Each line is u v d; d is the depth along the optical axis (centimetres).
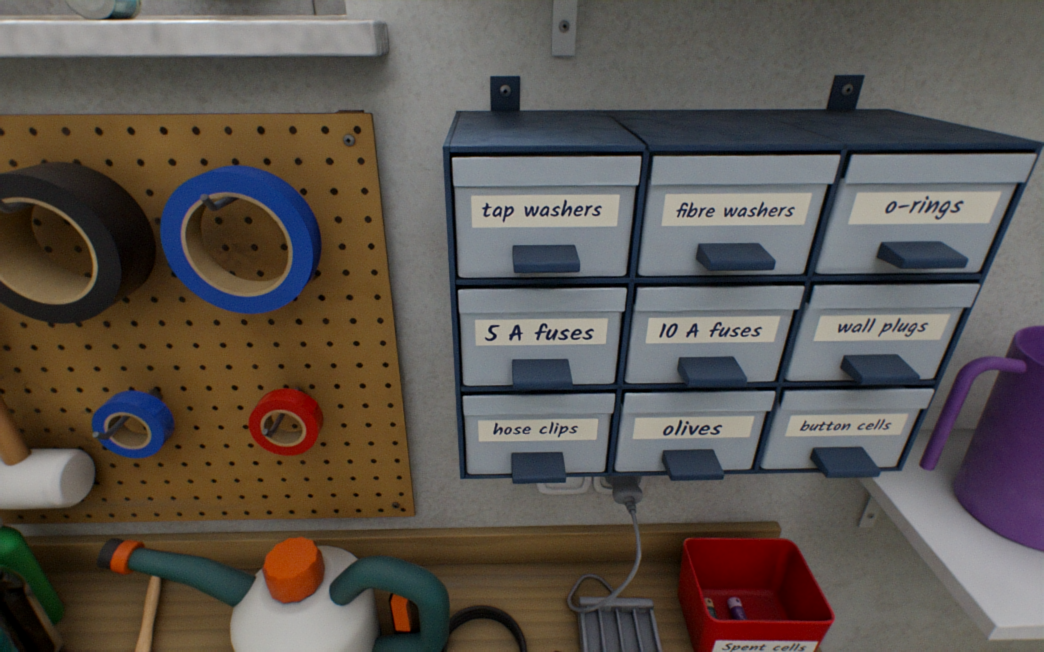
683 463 42.1
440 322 54.7
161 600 64.6
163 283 49.7
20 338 52.0
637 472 44.5
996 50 44.4
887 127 37.9
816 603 56.6
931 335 38.9
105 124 43.4
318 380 54.9
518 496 65.8
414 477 64.1
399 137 46.5
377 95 44.9
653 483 65.4
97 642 60.2
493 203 33.8
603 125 38.8
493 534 66.7
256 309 44.4
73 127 43.4
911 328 38.6
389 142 46.6
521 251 34.4
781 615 62.3
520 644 58.4
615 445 43.2
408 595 49.3
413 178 48.1
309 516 63.5
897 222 35.0
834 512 68.4
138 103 44.8
